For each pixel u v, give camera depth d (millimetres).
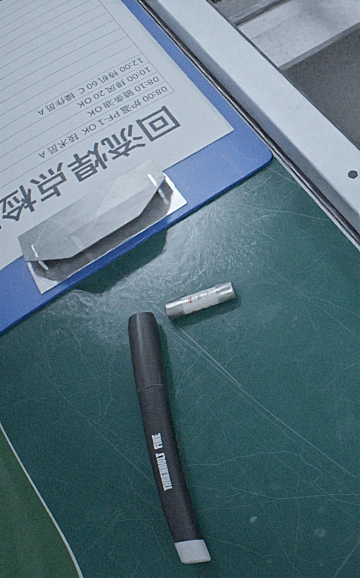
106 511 254
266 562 244
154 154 382
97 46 446
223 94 437
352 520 257
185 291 328
